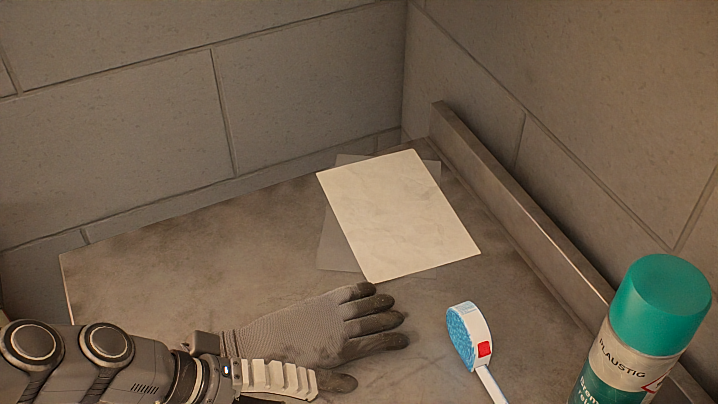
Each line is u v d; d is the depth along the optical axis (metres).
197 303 0.783
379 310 0.753
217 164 1.051
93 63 0.851
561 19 0.688
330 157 1.149
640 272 0.498
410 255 0.828
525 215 0.800
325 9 0.947
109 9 0.814
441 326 0.757
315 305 0.744
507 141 0.862
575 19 0.668
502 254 0.828
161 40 0.871
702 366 0.654
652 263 0.504
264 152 1.077
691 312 0.473
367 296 0.764
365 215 0.875
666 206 0.633
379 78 1.077
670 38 0.565
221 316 0.770
